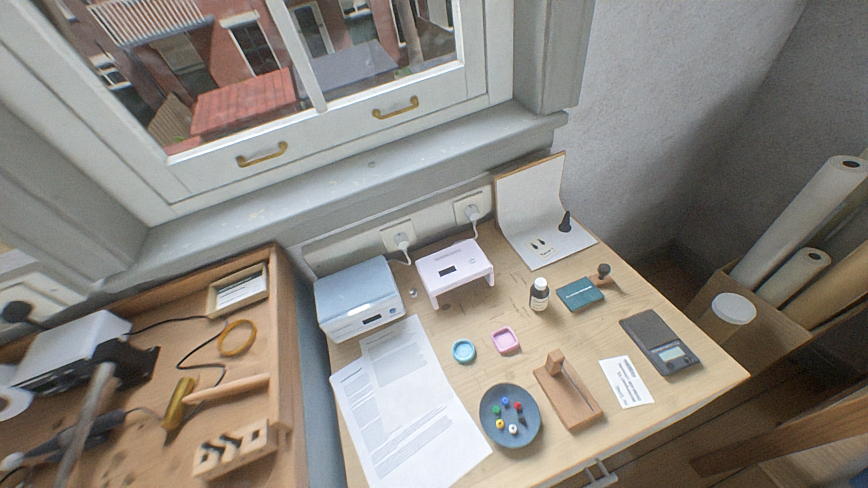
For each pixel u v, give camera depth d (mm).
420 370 668
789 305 899
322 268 816
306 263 839
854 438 810
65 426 556
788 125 976
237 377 559
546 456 533
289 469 448
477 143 746
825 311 818
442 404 616
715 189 1254
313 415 566
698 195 1329
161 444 504
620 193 1125
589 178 1011
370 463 572
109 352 543
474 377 640
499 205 836
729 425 1105
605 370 603
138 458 496
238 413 515
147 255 684
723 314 882
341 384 679
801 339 867
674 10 724
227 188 759
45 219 554
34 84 535
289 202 722
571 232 839
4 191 508
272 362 516
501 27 734
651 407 552
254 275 716
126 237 677
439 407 613
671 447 1094
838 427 594
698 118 1003
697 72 873
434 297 723
